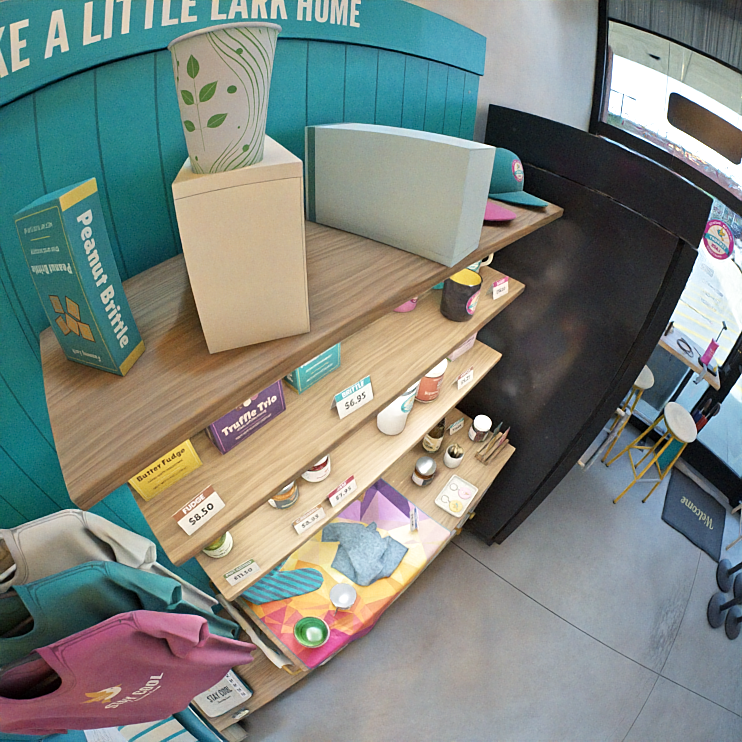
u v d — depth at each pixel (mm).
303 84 403
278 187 219
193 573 870
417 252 432
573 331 927
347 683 1273
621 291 754
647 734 632
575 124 1380
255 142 198
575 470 2188
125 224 351
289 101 410
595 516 1918
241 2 230
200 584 931
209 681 572
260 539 668
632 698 903
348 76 441
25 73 109
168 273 398
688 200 479
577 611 1472
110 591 325
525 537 1861
